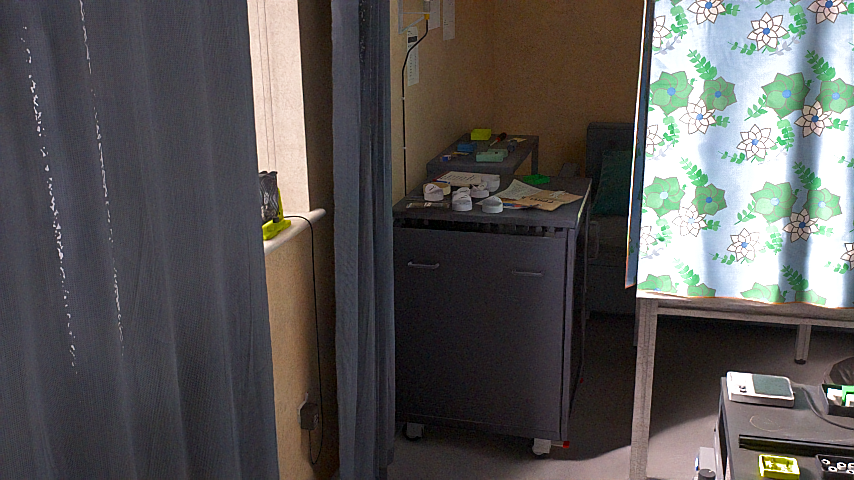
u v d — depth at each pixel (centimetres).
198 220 146.1
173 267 145.6
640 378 224.4
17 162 107.6
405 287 277.4
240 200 162.2
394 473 280.2
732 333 385.6
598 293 388.9
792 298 205.8
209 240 148.6
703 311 214.9
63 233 114.0
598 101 453.9
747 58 192.8
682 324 396.4
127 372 133.8
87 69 118.8
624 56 443.6
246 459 177.3
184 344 150.3
